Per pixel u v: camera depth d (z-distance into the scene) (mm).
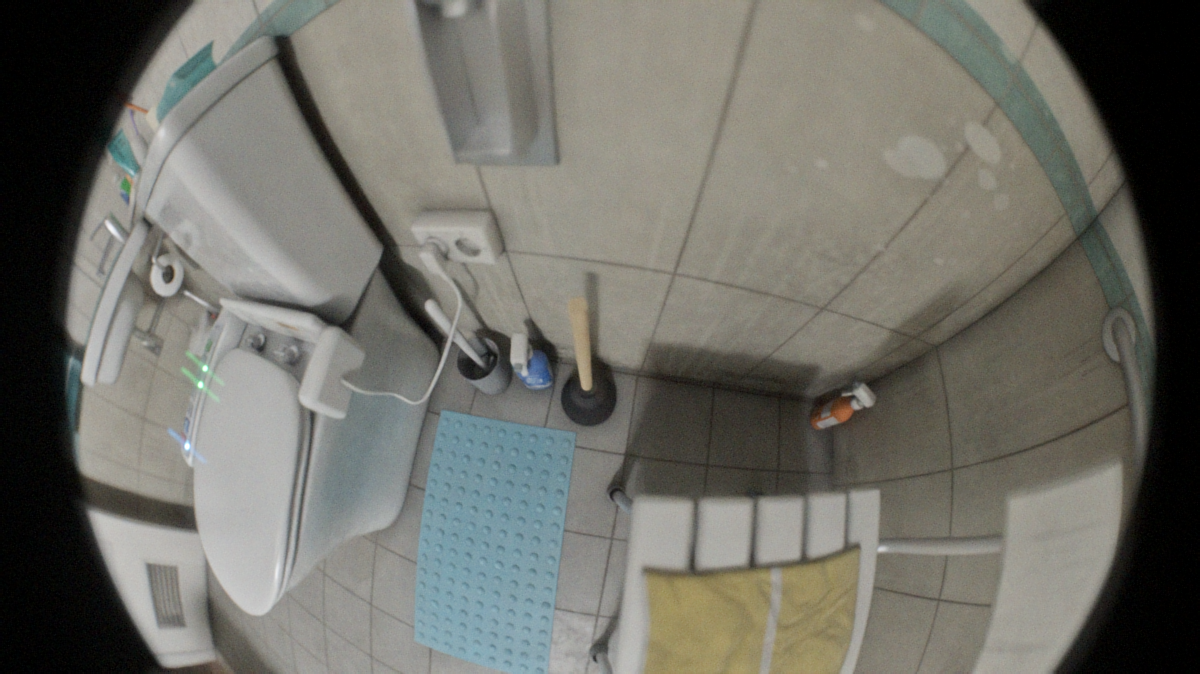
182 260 240
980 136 93
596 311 562
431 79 149
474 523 629
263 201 162
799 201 268
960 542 149
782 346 554
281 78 106
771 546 272
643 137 246
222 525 171
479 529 624
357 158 268
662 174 283
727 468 702
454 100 186
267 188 161
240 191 127
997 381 242
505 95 168
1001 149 84
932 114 115
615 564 611
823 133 190
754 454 716
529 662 492
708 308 491
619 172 289
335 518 343
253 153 123
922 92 104
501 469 684
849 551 258
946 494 308
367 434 460
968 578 178
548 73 188
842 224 273
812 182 241
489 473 678
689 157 257
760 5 108
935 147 139
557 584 586
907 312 361
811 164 224
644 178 291
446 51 146
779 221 301
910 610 267
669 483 688
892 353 479
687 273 422
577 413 697
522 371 594
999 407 231
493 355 762
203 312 545
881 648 274
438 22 119
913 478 407
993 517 183
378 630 470
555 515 649
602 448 716
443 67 153
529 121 219
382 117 220
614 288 487
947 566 237
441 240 368
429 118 231
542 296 543
